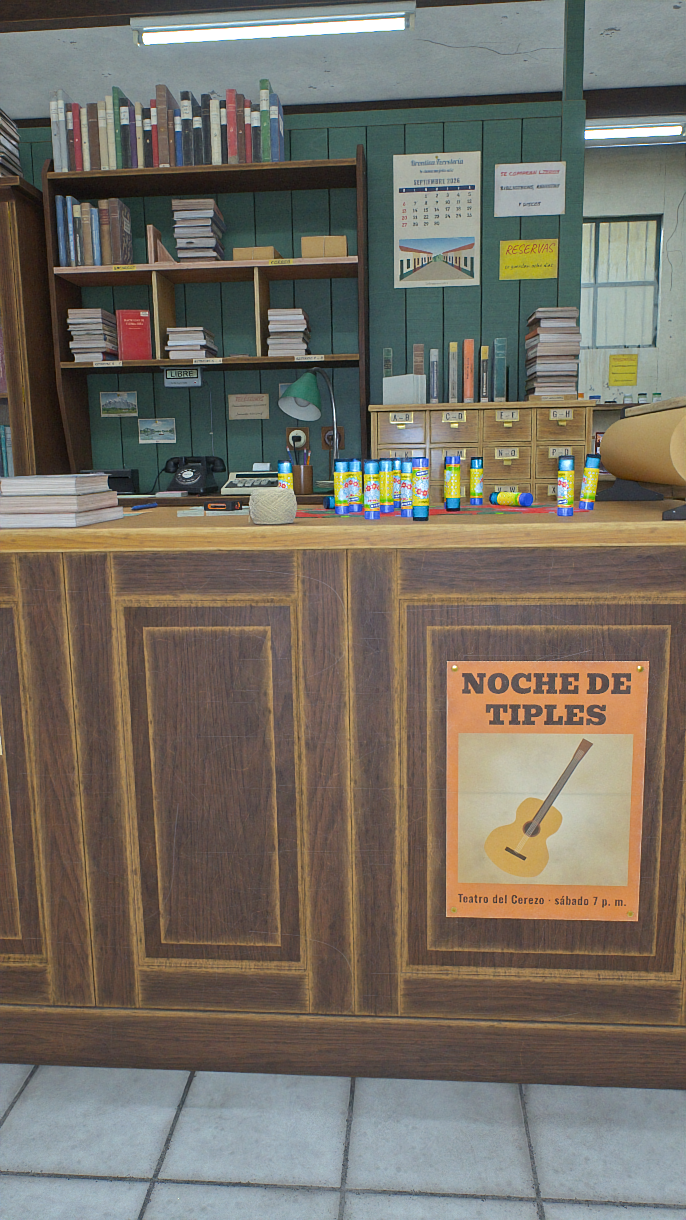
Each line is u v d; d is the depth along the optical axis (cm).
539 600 137.2
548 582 136.1
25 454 310.7
